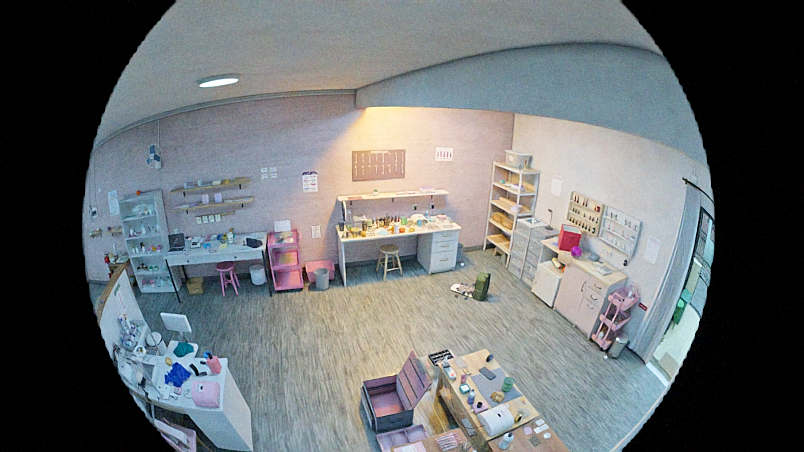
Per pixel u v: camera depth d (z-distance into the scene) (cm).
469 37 93.6
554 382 261.7
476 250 563.5
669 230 230.4
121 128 277.1
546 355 302.4
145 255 344.2
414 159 462.7
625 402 202.5
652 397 182.1
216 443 160.7
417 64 169.3
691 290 312.6
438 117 449.6
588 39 62.1
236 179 373.1
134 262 346.6
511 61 104.0
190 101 266.7
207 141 354.3
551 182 427.3
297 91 369.1
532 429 171.6
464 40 99.1
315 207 441.3
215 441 159.5
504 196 541.2
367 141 430.5
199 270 411.8
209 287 408.0
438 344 331.8
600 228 336.4
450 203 510.1
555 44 79.6
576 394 239.0
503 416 179.1
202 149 355.4
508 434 156.1
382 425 218.1
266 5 53.5
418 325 364.1
